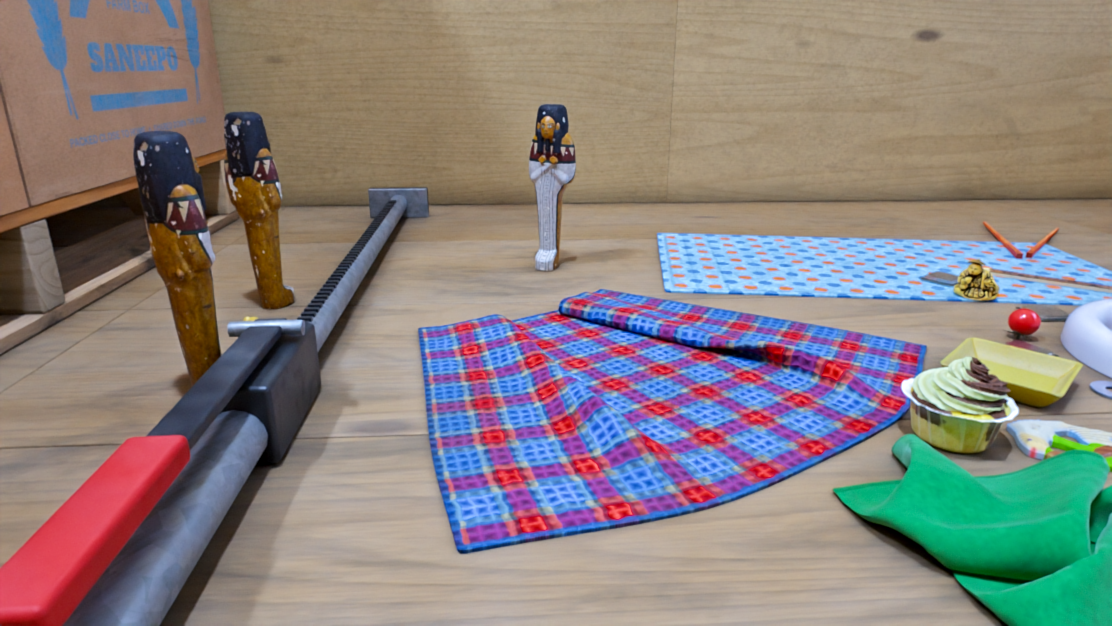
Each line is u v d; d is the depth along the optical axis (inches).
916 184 53.65
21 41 25.81
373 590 13.74
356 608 13.29
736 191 52.81
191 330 20.28
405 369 23.70
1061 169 54.09
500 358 23.98
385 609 13.27
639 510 16.07
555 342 25.78
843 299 31.02
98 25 30.64
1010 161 53.58
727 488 16.92
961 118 52.20
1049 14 50.15
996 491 16.16
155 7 35.65
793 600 13.54
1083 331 24.75
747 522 15.84
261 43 47.06
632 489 16.87
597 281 33.44
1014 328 26.33
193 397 15.41
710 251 38.56
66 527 10.71
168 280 19.73
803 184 53.01
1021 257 37.20
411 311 29.26
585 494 16.66
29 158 26.19
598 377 22.91
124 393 21.89
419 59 48.11
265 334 19.01
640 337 26.29
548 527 15.47
